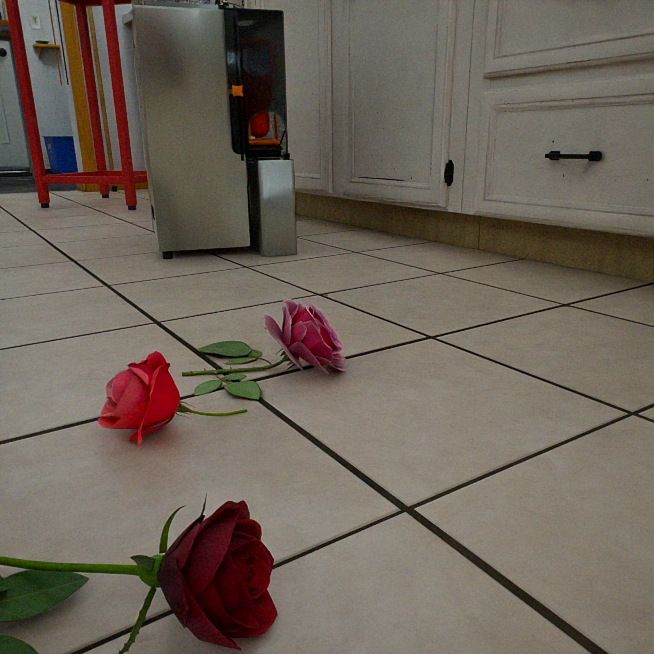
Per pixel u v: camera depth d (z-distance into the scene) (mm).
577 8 1168
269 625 373
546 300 1109
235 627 366
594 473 544
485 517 483
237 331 950
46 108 5280
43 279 1315
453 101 1484
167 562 356
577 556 439
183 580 337
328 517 485
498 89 1347
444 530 468
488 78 1384
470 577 418
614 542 453
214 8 1429
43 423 652
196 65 1403
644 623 380
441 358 825
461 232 1633
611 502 502
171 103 1411
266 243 1524
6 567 435
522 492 516
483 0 1359
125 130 2448
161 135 1424
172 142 1436
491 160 1397
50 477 548
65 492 525
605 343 877
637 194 1132
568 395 705
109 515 492
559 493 514
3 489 531
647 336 905
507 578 419
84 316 1041
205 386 737
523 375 764
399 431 623
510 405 681
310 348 749
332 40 1846
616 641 367
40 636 375
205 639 341
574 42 1177
